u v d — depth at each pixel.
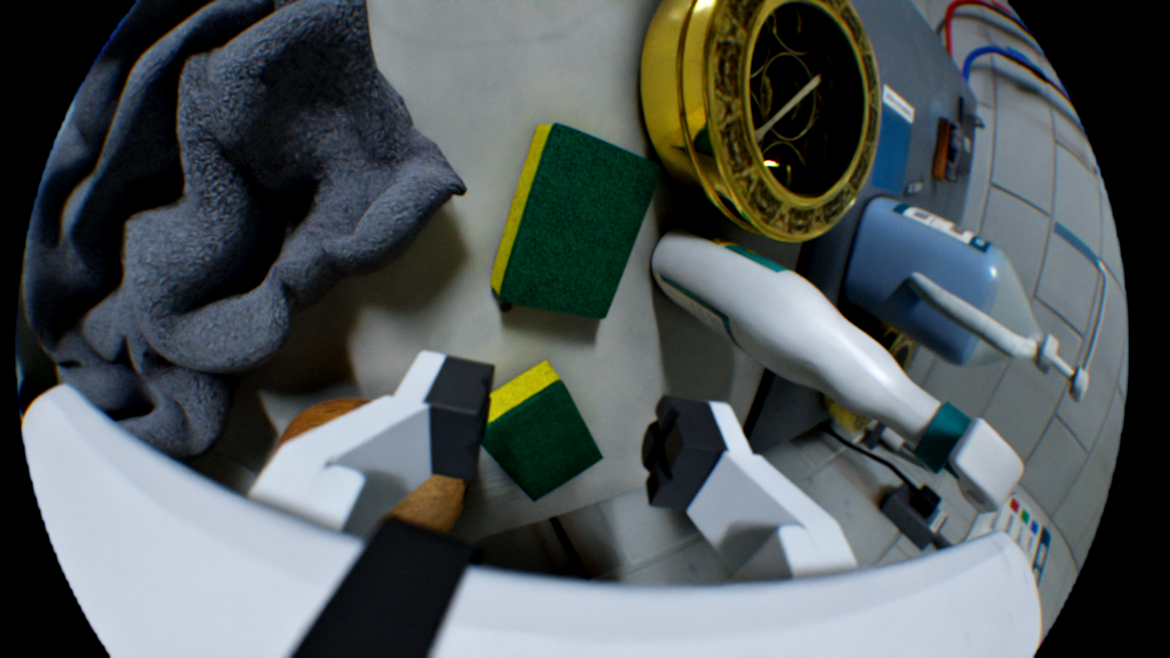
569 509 0.398
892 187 0.375
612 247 0.221
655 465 0.075
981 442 0.098
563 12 0.171
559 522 0.482
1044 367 0.194
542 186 0.190
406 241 0.159
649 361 0.333
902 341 0.445
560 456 0.296
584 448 0.304
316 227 0.158
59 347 0.074
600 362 0.311
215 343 0.128
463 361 0.073
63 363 0.084
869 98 0.201
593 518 0.537
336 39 0.101
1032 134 0.318
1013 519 0.400
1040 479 0.416
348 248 0.149
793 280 0.191
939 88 0.334
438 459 0.067
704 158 0.190
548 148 0.182
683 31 0.156
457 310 0.240
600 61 0.194
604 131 0.219
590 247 0.216
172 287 0.106
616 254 0.225
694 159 0.198
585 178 0.196
